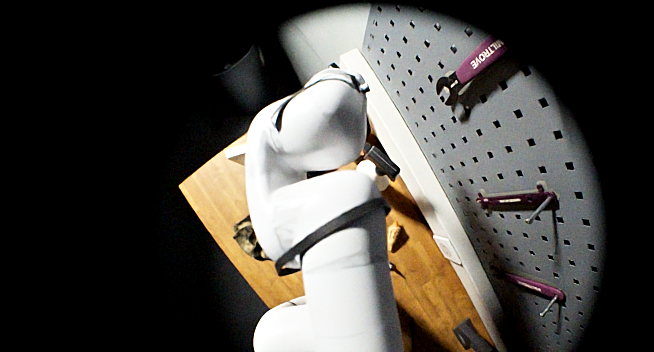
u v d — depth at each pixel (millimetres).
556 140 194
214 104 1276
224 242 617
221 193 596
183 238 1368
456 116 310
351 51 433
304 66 923
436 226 574
